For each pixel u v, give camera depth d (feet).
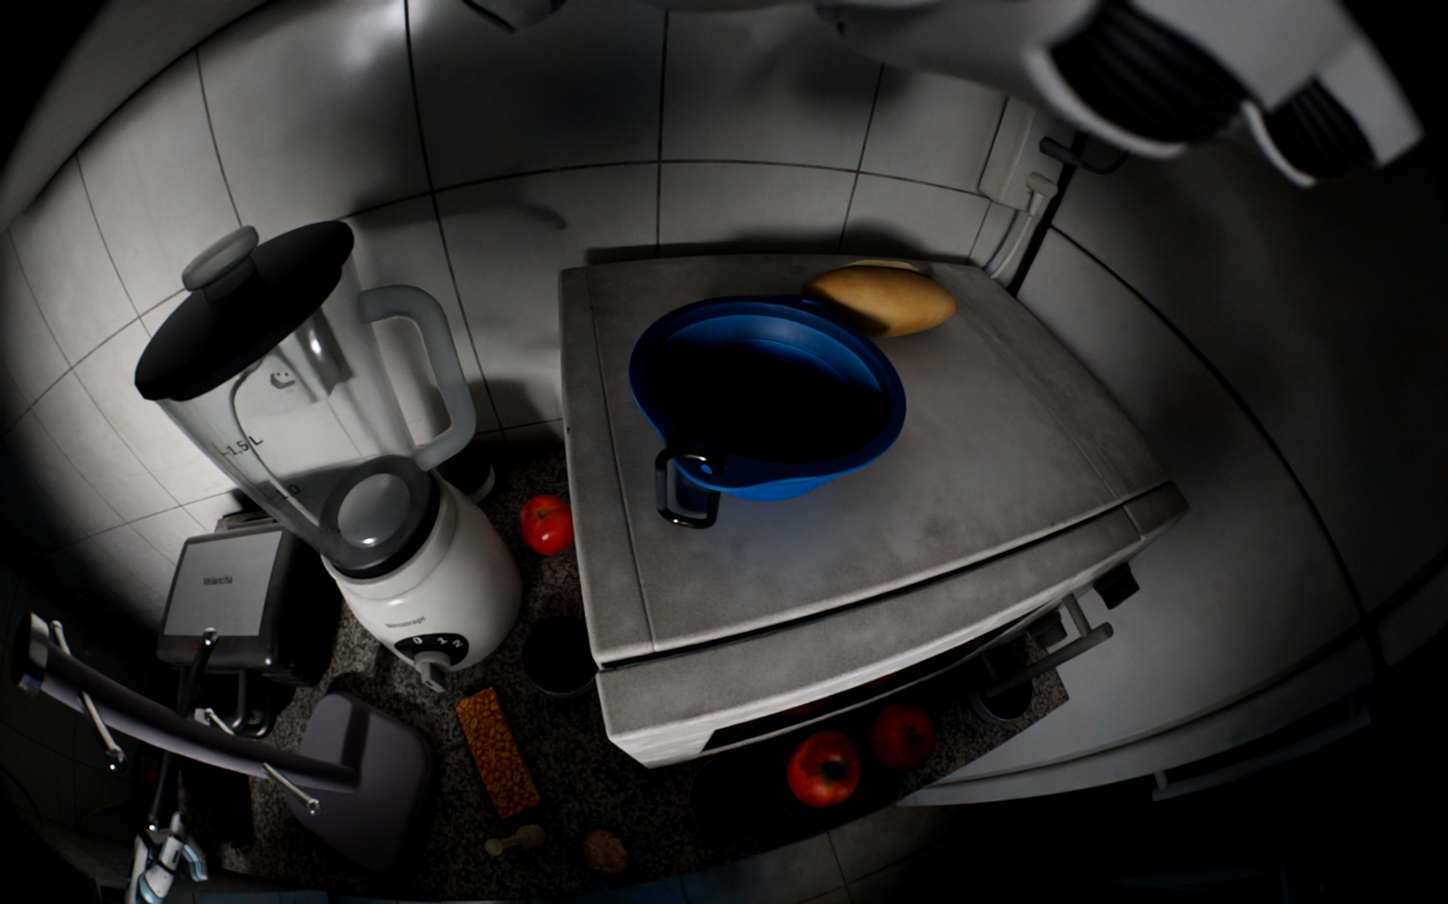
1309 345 0.527
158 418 0.948
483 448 1.794
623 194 1.170
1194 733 0.964
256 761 0.576
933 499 0.748
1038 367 1.071
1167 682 1.124
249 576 1.027
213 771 0.734
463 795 1.056
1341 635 0.454
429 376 1.437
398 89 0.696
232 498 1.426
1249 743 2.551
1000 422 0.899
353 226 0.929
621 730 0.500
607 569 0.620
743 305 0.795
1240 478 0.847
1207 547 0.987
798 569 0.648
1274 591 0.720
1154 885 2.062
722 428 0.784
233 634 0.901
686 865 1.028
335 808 0.871
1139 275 1.071
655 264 1.151
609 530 0.657
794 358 0.846
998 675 1.156
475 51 0.702
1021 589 0.660
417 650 1.091
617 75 0.879
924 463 0.797
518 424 1.757
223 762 0.480
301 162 0.706
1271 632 0.716
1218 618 0.933
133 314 0.631
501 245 1.173
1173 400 1.065
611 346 0.914
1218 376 0.885
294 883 0.697
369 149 0.785
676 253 1.380
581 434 0.762
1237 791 2.507
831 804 1.046
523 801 1.046
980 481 0.786
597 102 0.926
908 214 1.439
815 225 1.412
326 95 0.605
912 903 2.810
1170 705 1.096
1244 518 0.840
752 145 1.137
